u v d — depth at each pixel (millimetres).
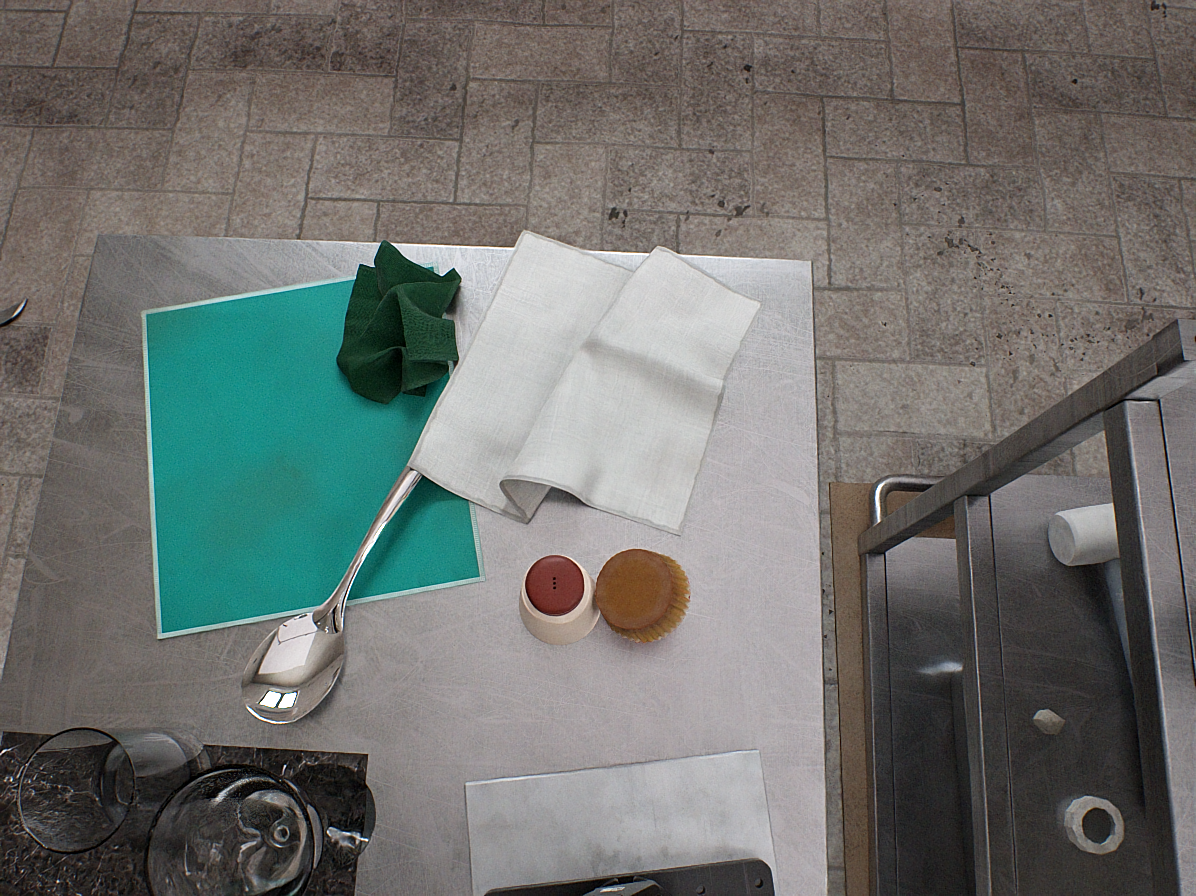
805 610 687
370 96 1542
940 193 1503
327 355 742
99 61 1559
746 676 673
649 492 712
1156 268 1469
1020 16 1611
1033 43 1594
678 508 708
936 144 1530
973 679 906
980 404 1397
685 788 639
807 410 733
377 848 638
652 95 1549
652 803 636
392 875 633
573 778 640
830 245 1472
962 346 1424
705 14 1600
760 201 1493
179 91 1542
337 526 702
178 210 1476
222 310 752
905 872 1168
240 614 681
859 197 1498
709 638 681
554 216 1480
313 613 681
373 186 1492
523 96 1546
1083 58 1587
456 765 655
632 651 678
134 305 757
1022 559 934
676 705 667
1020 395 1402
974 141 1533
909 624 1260
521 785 638
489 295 761
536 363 742
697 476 716
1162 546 634
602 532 704
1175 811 583
